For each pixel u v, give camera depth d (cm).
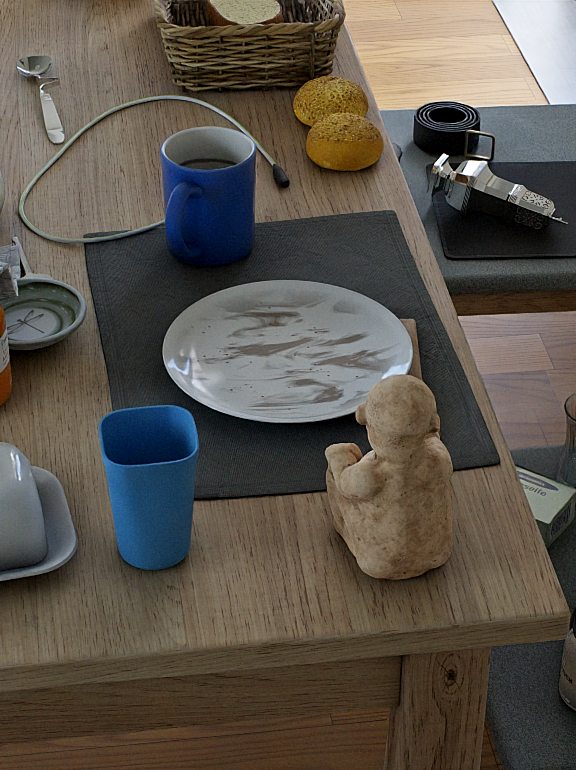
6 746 213.5
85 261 158.1
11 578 122.9
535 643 161.8
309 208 165.5
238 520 130.2
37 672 119.0
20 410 140.6
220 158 158.6
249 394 141.0
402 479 120.5
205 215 153.4
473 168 218.6
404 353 143.5
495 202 217.7
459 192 218.2
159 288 154.2
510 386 272.1
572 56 361.5
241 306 149.8
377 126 178.3
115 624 121.5
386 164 172.2
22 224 163.0
